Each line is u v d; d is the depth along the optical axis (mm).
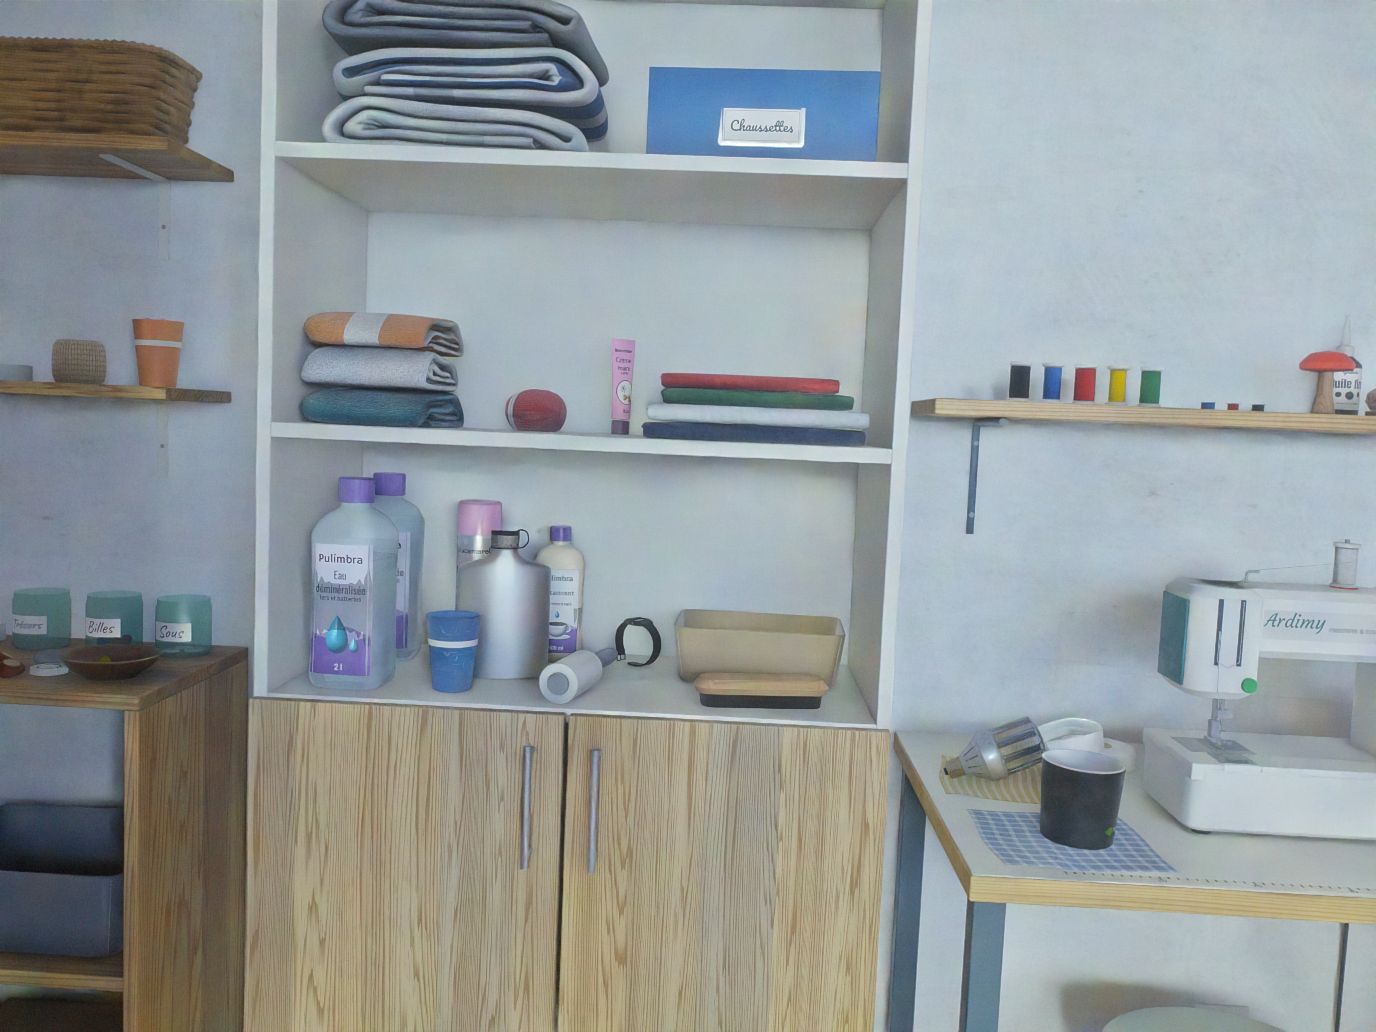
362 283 1808
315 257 1603
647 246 1806
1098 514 1836
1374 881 1288
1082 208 1800
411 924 1500
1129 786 1606
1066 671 1857
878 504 1554
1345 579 1481
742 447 1453
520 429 1710
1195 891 1250
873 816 1464
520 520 1847
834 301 1801
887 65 1682
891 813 1887
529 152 1435
